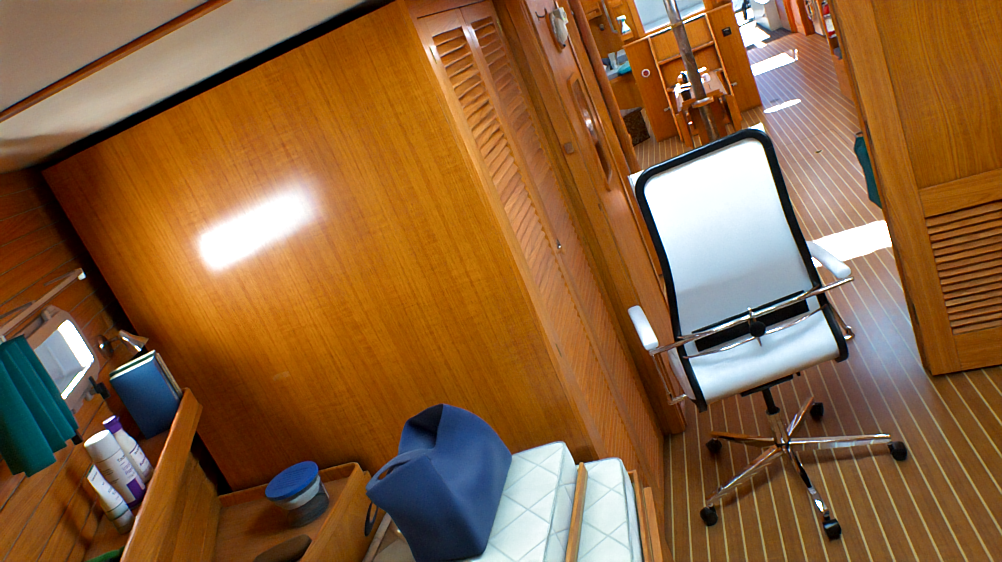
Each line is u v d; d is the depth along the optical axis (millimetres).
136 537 1321
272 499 2050
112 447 1547
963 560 2020
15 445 1249
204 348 2203
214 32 1224
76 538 1469
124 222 2091
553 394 2034
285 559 1922
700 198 2134
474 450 1847
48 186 2237
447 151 1832
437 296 1989
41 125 1401
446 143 1825
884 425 2633
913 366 2864
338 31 1771
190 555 1981
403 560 1750
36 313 1781
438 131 1817
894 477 2394
